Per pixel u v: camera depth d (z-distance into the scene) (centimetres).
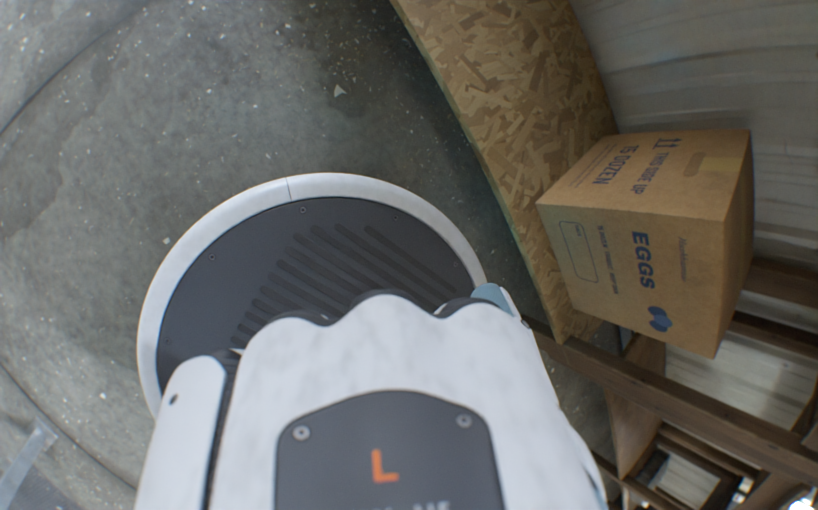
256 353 5.3
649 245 42.9
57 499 37.3
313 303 36.9
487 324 6.2
